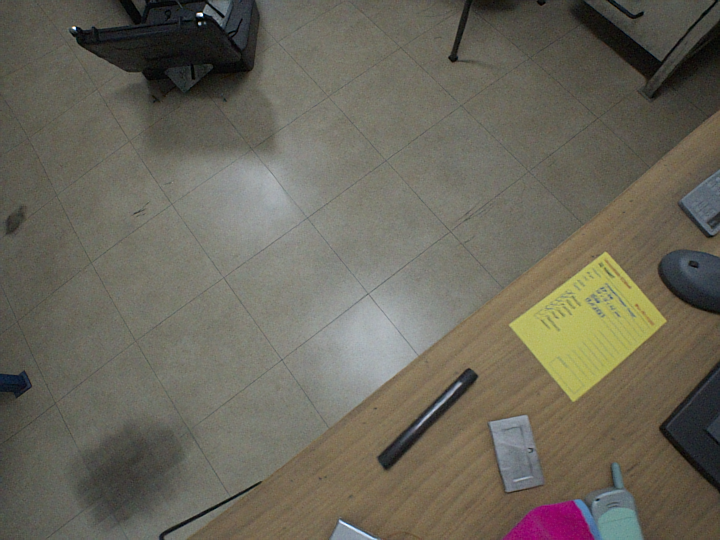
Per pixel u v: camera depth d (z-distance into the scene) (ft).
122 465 3.998
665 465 1.428
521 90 4.852
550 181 4.524
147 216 4.715
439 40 5.115
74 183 4.907
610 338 1.560
